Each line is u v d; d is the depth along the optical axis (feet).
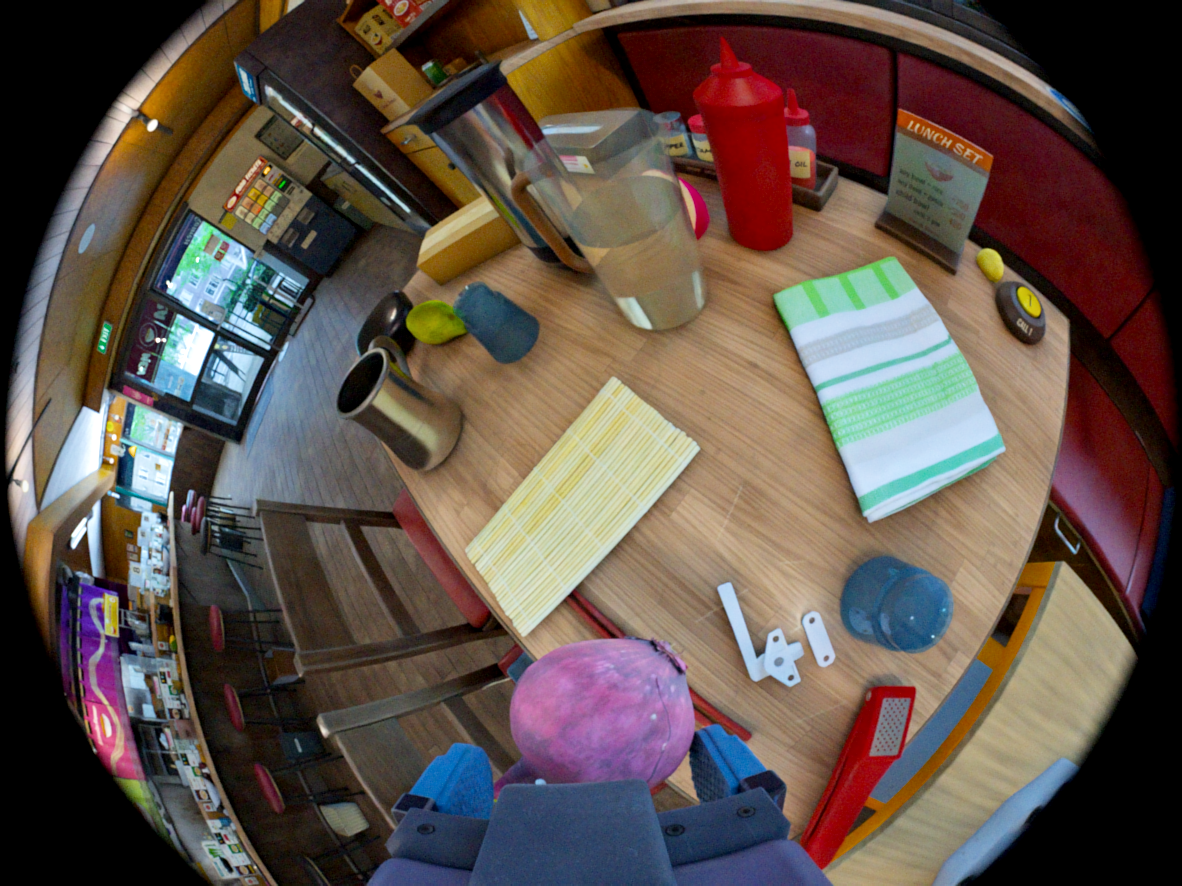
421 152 3.415
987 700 0.408
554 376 1.334
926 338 0.775
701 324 1.158
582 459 1.157
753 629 0.840
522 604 1.091
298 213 7.622
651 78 2.065
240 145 4.866
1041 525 1.116
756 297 1.104
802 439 0.932
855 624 0.723
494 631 2.319
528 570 1.121
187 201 4.453
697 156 1.393
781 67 1.307
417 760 1.111
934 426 0.721
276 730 4.162
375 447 5.428
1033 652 0.340
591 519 1.088
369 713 1.174
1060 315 0.495
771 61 1.304
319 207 8.067
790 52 1.138
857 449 0.812
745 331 1.089
